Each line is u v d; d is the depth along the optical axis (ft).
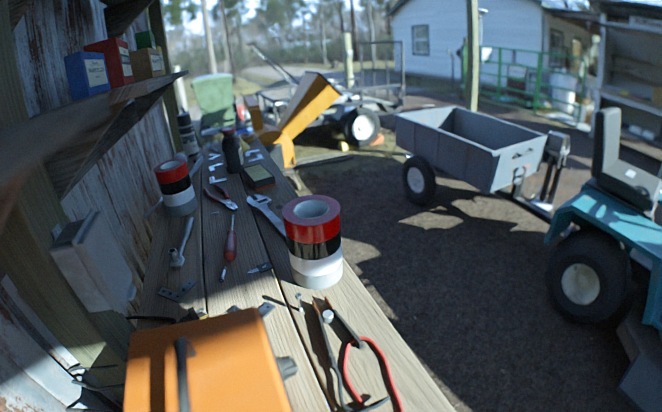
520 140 6.414
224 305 1.555
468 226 6.328
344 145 11.708
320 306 1.498
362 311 1.429
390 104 12.818
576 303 3.117
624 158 8.216
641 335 1.907
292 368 0.912
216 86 15.223
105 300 0.998
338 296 1.550
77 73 1.031
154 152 4.460
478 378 3.035
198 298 1.612
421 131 7.159
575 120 13.532
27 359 0.741
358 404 0.958
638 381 1.446
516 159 5.391
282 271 1.790
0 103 0.643
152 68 2.059
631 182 2.655
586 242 2.987
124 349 1.192
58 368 0.922
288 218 1.491
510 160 5.309
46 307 0.880
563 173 7.920
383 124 14.994
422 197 7.224
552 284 3.594
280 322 1.421
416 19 32.019
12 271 0.771
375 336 1.270
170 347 0.820
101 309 1.008
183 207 2.518
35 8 1.171
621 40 8.303
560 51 18.837
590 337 2.806
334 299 1.533
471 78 8.250
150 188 3.836
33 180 0.831
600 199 3.055
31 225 0.768
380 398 0.967
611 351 2.377
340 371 1.120
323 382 1.078
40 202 0.858
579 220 3.688
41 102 1.335
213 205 2.682
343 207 7.875
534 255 4.938
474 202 7.234
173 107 5.890
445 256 5.558
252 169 3.115
